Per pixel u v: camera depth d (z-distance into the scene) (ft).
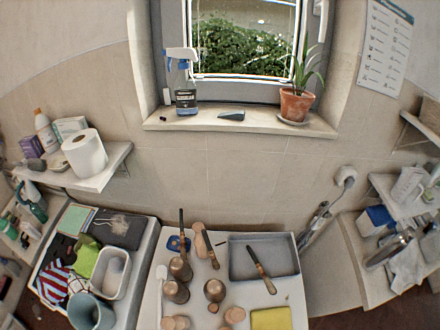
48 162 1.439
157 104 1.879
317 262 2.706
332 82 1.463
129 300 1.477
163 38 1.412
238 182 2.024
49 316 2.071
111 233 2.072
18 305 1.757
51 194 2.604
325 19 1.000
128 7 0.914
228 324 1.336
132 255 1.962
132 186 2.224
